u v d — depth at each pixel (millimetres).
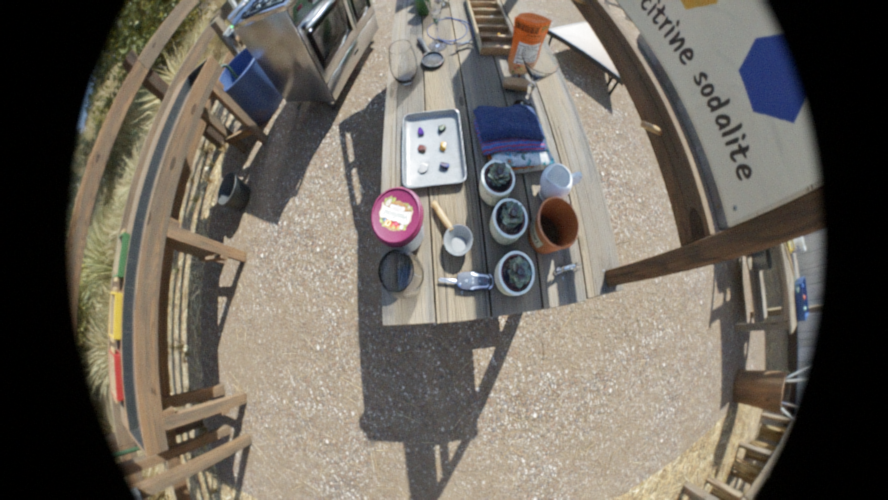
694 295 1124
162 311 867
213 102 1363
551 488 922
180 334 1178
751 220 129
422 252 533
